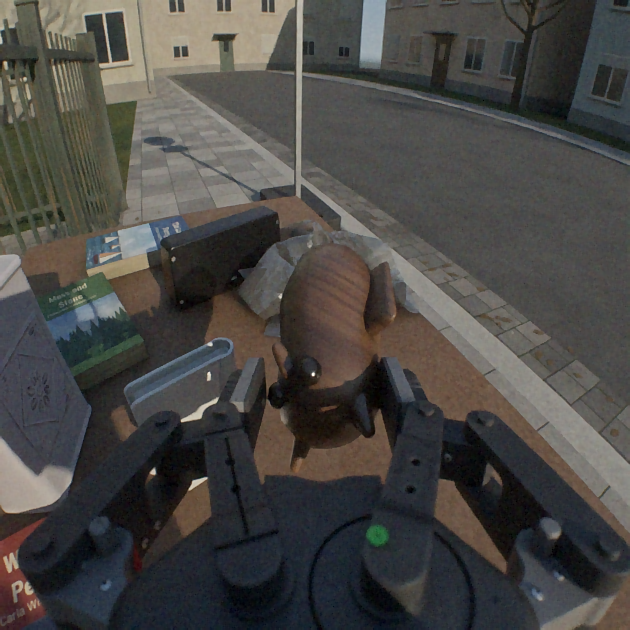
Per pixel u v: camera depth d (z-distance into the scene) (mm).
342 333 151
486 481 101
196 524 238
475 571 58
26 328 217
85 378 322
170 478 104
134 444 93
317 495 79
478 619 50
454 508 252
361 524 71
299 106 2144
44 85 920
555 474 78
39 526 65
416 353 385
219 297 457
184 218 655
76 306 397
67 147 1079
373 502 76
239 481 75
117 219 2132
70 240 584
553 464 277
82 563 64
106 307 397
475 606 52
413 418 104
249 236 450
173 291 414
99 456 274
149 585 57
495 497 97
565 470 272
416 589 51
